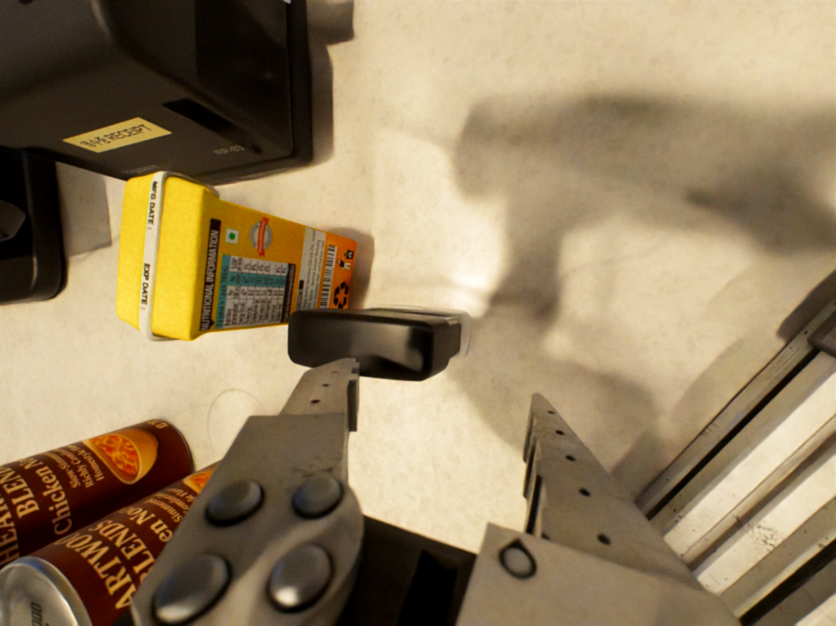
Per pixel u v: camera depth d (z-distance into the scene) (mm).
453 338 149
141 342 281
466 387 191
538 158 174
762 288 146
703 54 149
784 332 145
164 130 166
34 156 292
